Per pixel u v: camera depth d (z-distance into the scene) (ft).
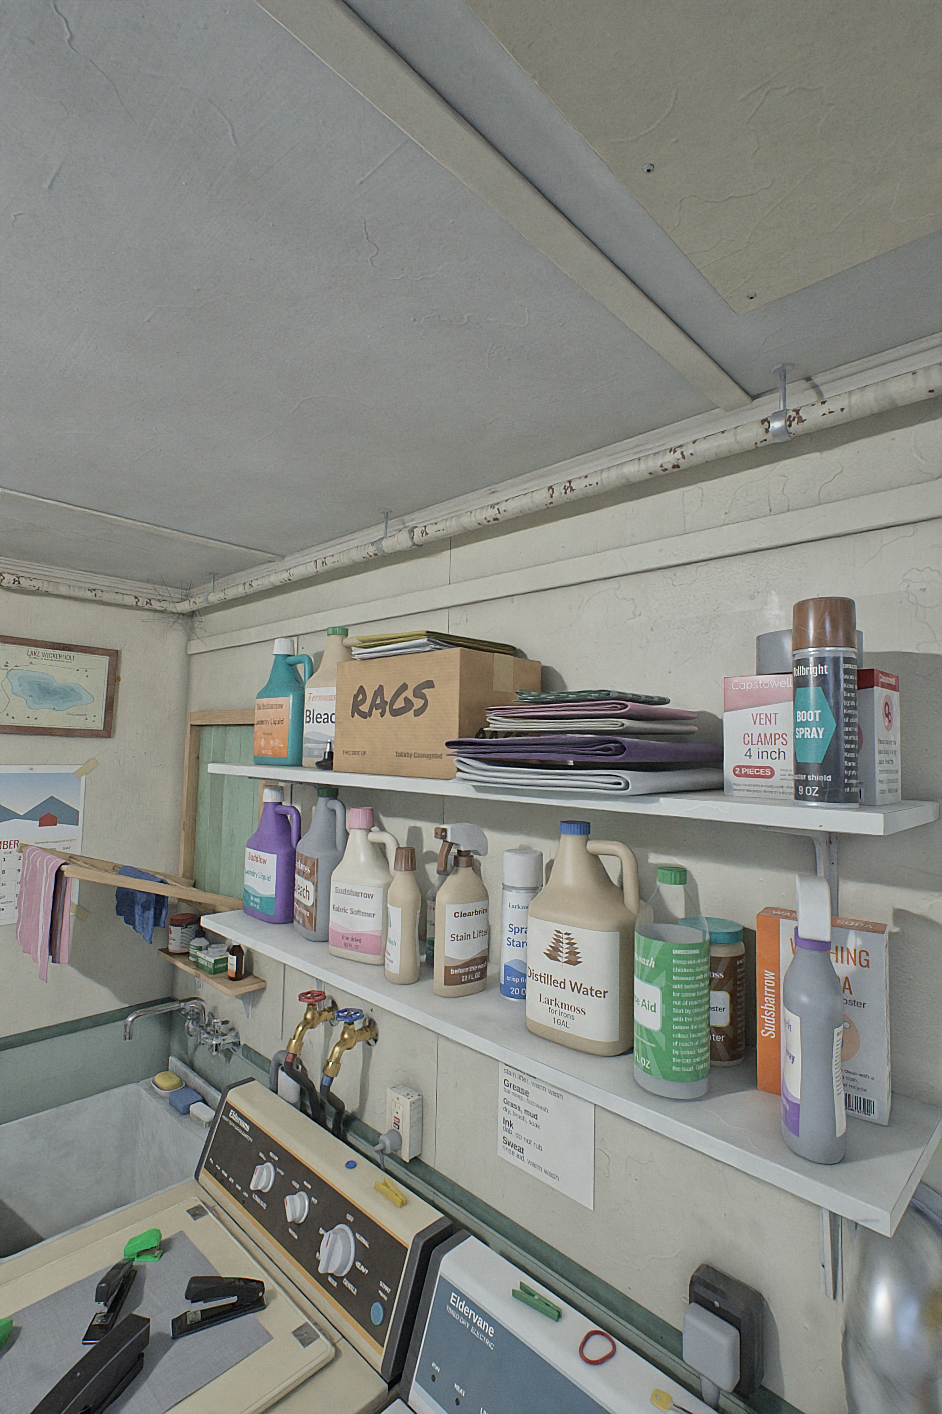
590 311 2.485
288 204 2.024
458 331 2.623
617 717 2.941
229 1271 4.008
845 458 2.848
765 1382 2.839
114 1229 4.420
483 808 4.159
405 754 3.571
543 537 3.963
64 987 6.333
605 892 3.042
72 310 2.549
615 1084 2.596
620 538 3.595
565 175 1.899
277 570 6.033
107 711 6.615
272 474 4.062
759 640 2.575
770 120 1.696
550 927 2.985
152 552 5.811
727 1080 2.649
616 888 3.131
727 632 3.156
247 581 5.922
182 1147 5.773
